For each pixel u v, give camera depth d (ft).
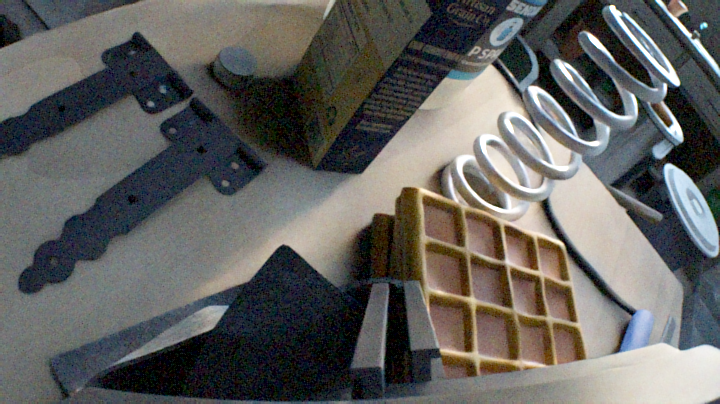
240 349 0.521
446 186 1.474
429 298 0.960
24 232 0.799
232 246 1.036
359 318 0.483
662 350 0.222
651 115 5.399
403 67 1.023
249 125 1.252
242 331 0.525
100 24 1.182
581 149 1.160
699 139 8.593
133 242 0.921
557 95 8.994
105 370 0.612
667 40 6.582
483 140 1.415
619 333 1.554
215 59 1.325
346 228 1.221
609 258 1.787
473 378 0.239
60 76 1.030
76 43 1.106
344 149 1.227
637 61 8.784
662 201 5.431
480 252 1.129
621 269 1.794
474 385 0.229
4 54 0.967
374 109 1.122
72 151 0.950
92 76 1.054
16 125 0.887
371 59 1.066
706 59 6.262
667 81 0.966
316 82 1.281
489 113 1.902
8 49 0.980
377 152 1.275
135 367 0.716
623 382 0.171
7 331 0.682
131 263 0.895
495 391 0.190
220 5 1.473
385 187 1.370
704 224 5.540
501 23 1.324
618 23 0.979
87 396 0.193
